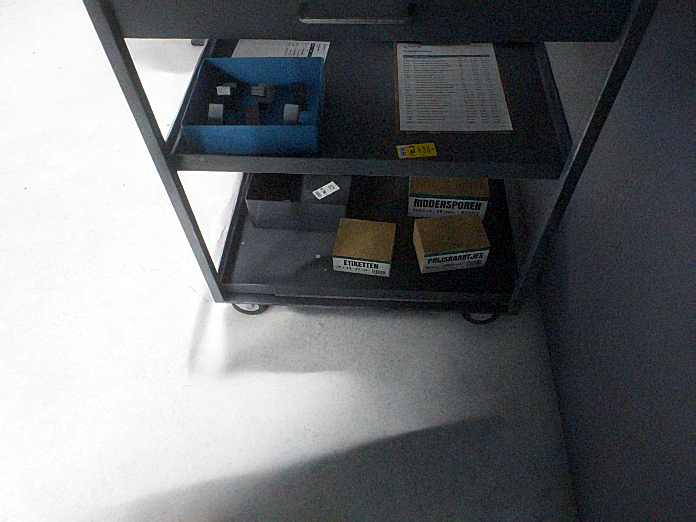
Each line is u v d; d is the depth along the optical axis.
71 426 1.233
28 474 1.170
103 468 1.173
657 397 0.795
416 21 0.685
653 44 0.844
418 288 1.258
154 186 1.708
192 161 0.933
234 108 1.030
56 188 1.716
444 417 1.220
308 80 1.065
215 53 1.167
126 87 0.784
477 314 1.308
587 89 1.115
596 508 0.998
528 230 1.529
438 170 0.912
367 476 1.146
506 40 0.698
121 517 1.111
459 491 1.122
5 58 2.191
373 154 0.953
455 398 1.246
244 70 1.051
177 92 2.012
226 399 1.262
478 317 1.319
